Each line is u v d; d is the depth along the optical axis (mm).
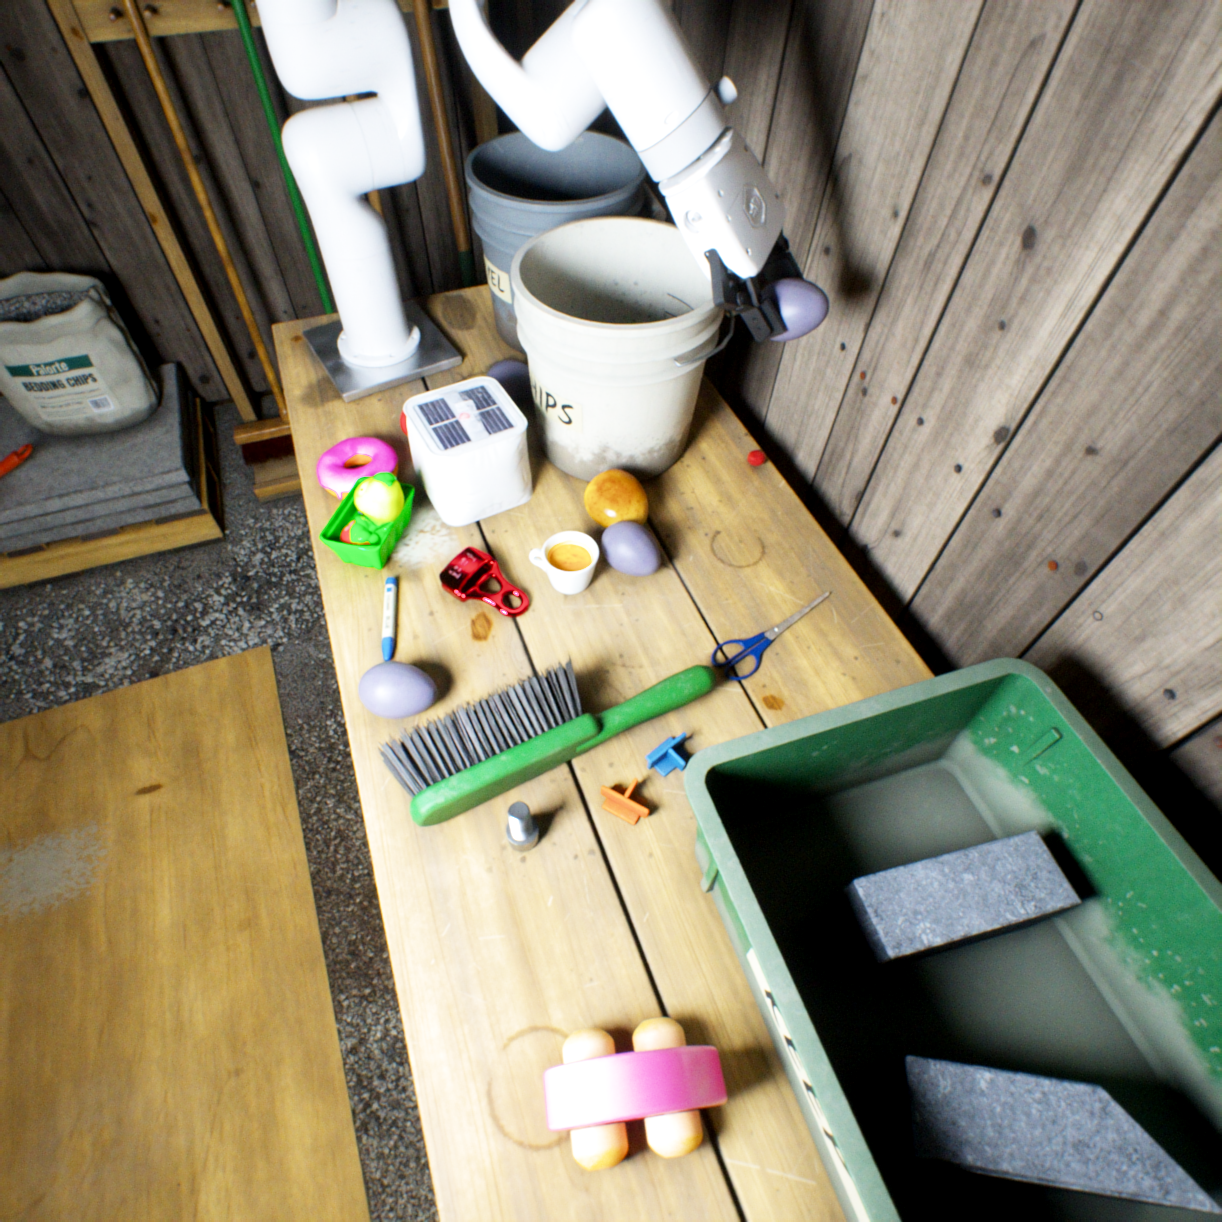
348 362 1084
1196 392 516
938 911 550
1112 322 560
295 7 744
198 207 1827
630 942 616
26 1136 1172
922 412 776
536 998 590
